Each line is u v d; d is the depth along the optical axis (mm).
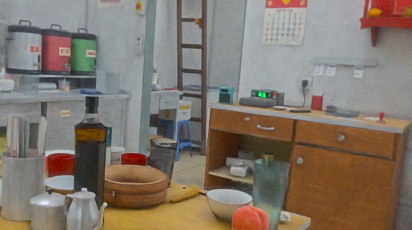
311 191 2401
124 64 3807
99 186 936
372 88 2646
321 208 2377
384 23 2367
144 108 3761
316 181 2380
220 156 2946
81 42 3702
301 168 2424
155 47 5005
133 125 3806
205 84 4906
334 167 2317
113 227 973
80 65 3732
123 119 3792
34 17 3552
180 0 4836
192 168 4473
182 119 4830
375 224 2220
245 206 963
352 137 2250
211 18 5999
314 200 2396
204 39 4743
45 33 3449
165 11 5069
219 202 1030
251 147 3139
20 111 2856
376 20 2386
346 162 2278
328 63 2772
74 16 3911
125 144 3881
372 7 2595
